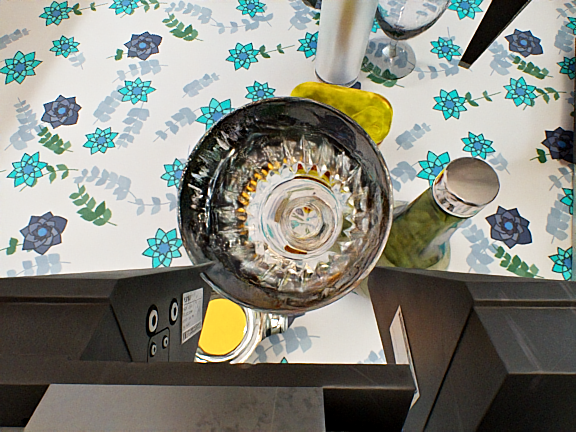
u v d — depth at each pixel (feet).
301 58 1.604
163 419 0.165
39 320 0.226
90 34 1.644
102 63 1.589
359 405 0.186
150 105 1.517
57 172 1.411
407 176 1.413
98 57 1.600
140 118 1.495
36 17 1.677
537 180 1.410
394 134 1.476
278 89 1.547
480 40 0.499
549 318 0.226
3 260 1.293
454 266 1.294
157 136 1.467
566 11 1.707
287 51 1.616
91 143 1.455
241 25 1.666
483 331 0.222
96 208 1.361
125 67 1.582
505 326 0.221
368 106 1.198
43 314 0.230
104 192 1.383
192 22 1.670
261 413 0.167
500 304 0.233
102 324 0.229
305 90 1.225
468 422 0.240
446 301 0.272
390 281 0.424
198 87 1.548
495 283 0.242
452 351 0.261
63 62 1.590
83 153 1.439
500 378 0.203
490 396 0.214
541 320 0.225
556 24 1.679
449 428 0.268
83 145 1.451
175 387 0.178
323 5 1.251
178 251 1.308
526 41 1.644
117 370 0.185
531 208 1.370
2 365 0.188
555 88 1.557
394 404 0.185
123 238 1.323
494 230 1.340
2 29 1.652
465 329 0.245
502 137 1.474
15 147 1.447
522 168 1.427
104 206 1.364
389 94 1.542
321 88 1.228
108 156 1.435
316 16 1.687
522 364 0.200
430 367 0.302
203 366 0.187
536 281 0.246
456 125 1.492
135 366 0.187
